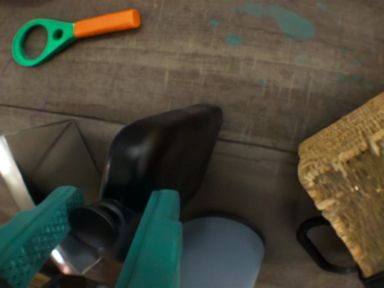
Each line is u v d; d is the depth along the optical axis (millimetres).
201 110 186
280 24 202
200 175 226
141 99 255
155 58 241
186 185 195
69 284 1630
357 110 192
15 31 283
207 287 153
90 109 275
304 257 247
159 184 141
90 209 113
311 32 196
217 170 252
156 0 226
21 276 74
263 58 214
